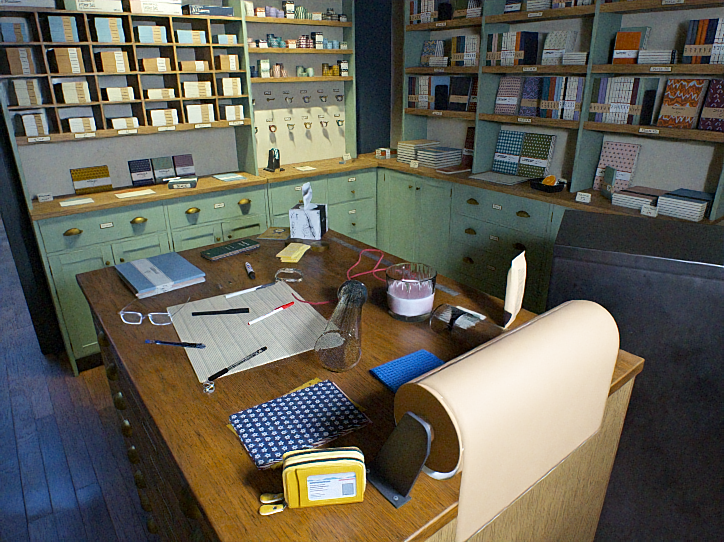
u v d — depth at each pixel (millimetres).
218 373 945
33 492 1816
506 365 646
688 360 1216
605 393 817
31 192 2464
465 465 585
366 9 3395
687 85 2079
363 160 3434
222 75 2892
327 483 645
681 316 1188
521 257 1093
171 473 929
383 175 3383
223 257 1577
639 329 1244
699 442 1274
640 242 1269
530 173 2810
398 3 3455
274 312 1195
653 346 1243
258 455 750
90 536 1640
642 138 2352
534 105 2666
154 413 853
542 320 761
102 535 1644
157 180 2779
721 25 1834
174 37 2499
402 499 670
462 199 2855
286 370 976
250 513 655
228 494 685
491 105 2876
